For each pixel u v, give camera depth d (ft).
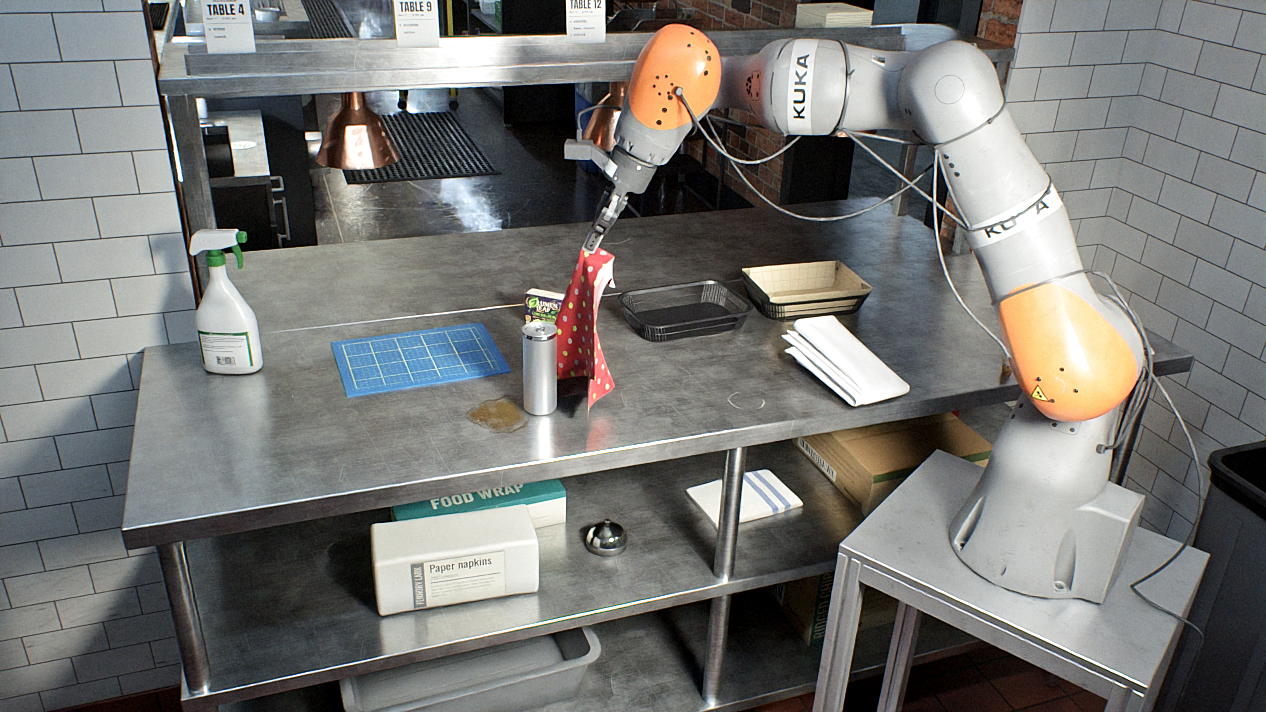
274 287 7.248
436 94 25.335
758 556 6.702
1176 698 7.476
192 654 5.373
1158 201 8.188
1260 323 7.468
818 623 7.436
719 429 5.770
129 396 6.511
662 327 6.588
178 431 5.536
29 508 6.619
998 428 8.278
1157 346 6.948
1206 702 7.225
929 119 4.491
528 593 6.296
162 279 6.253
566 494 7.237
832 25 7.615
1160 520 8.582
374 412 5.790
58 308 6.122
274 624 5.972
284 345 6.470
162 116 5.912
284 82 5.977
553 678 6.754
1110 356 4.503
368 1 37.407
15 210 5.802
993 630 4.972
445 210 17.913
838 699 5.832
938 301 7.479
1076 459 4.915
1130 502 4.953
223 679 5.580
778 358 6.574
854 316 7.190
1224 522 6.831
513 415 5.816
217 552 6.528
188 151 5.983
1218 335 7.818
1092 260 8.872
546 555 6.628
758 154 16.869
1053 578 5.032
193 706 5.483
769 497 7.209
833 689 5.778
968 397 6.299
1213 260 7.776
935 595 5.109
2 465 6.432
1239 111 7.411
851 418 6.043
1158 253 8.253
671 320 6.987
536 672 6.603
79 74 5.606
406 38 6.170
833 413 5.983
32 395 6.300
